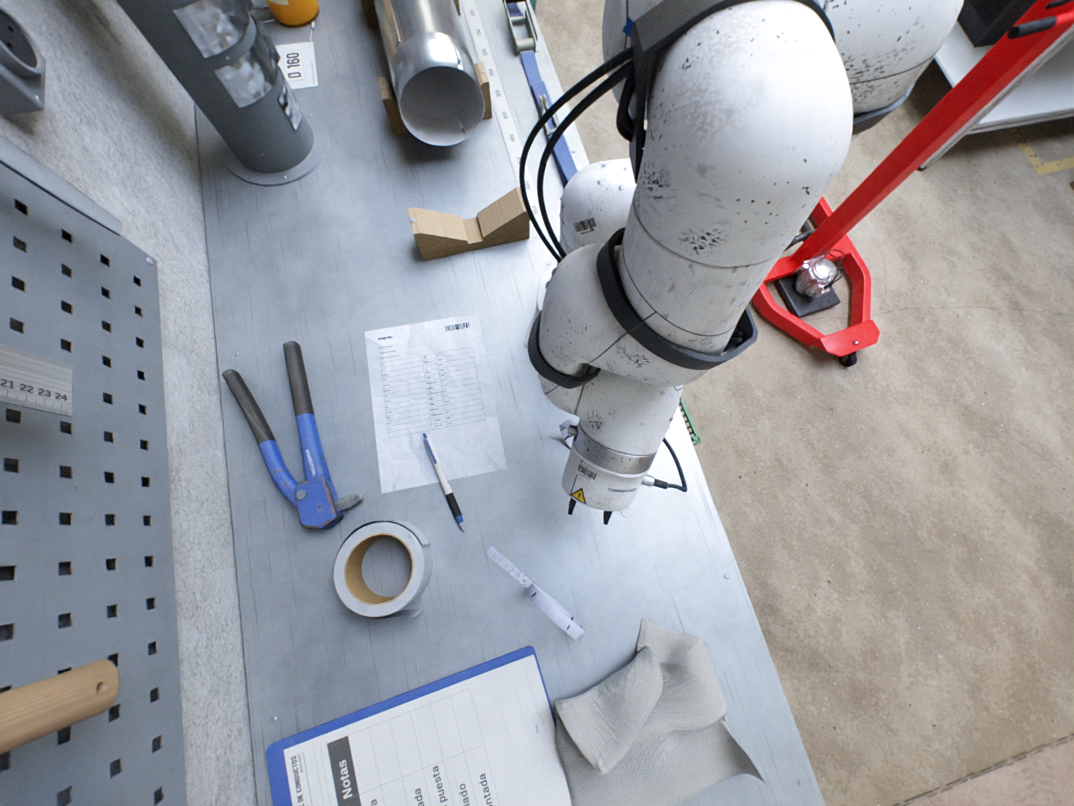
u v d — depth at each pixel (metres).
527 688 0.516
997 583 1.454
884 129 1.967
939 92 2.043
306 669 0.516
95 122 0.504
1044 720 1.349
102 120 0.516
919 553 1.469
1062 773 1.313
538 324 0.330
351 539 0.510
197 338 0.588
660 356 0.259
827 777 1.284
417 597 0.542
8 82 0.371
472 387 0.618
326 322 0.635
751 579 1.424
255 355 0.617
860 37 0.197
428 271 0.664
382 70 0.767
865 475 1.534
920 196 1.874
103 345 0.414
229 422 0.590
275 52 0.604
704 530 0.579
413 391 0.612
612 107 1.934
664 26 0.163
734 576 0.565
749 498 1.495
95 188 0.479
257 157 0.666
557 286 0.278
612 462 0.374
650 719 0.484
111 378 0.414
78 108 0.484
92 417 0.384
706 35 0.155
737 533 1.461
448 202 0.699
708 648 0.520
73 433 0.363
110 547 0.370
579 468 0.403
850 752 1.304
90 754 0.315
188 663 0.442
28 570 0.306
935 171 1.915
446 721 0.504
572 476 0.412
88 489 0.364
